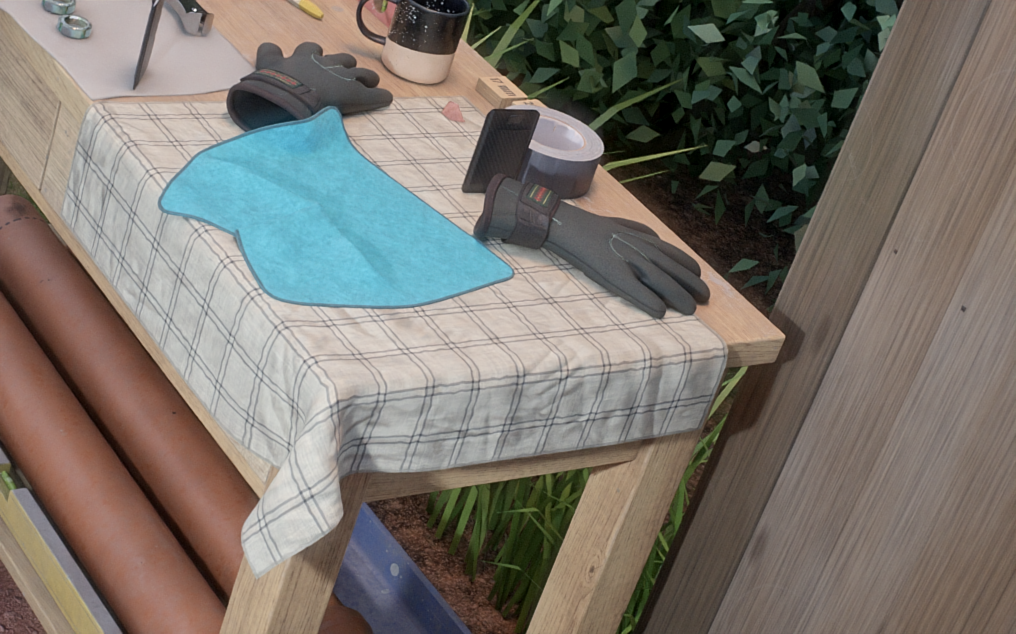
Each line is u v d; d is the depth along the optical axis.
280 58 2.480
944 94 2.225
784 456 2.436
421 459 2.114
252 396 2.099
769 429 2.452
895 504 2.315
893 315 2.301
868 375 2.334
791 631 2.452
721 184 4.741
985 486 2.216
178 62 2.472
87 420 2.794
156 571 2.579
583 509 2.484
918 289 2.273
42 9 2.483
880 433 2.329
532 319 2.219
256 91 2.350
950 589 2.261
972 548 2.235
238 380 2.112
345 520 2.166
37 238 3.113
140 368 2.909
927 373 2.267
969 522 2.235
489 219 2.300
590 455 2.358
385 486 2.195
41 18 2.463
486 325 2.181
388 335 2.110
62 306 3.003
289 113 2.424
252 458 2.198
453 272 2.248
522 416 2.163
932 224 2.252
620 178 4.611
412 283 2.204
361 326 2.109
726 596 2.523
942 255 2.246
